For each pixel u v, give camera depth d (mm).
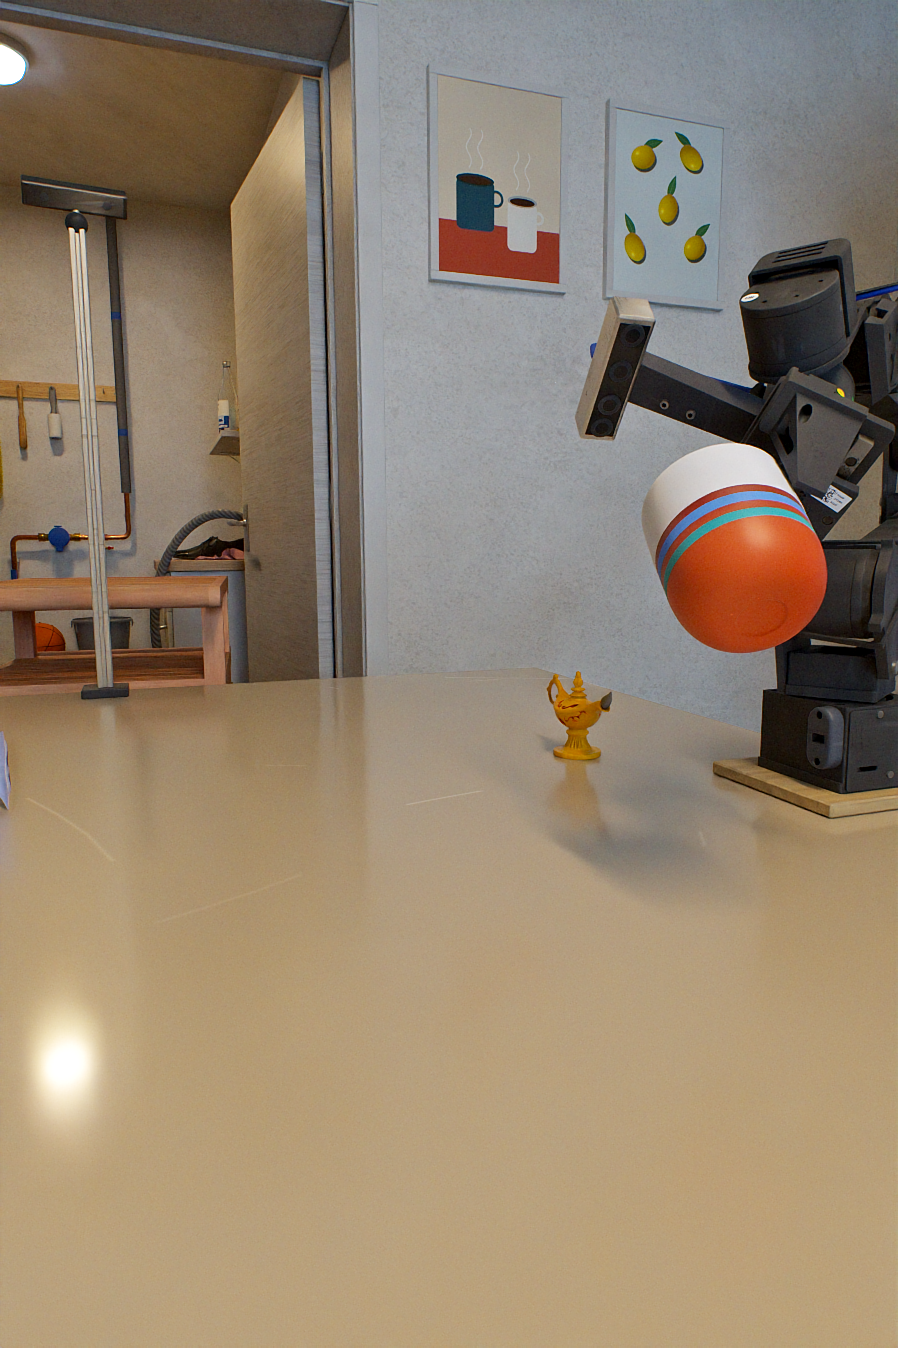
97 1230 251
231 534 4156
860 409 451
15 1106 308
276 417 2362
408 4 1756
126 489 3899
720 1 1986
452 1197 263
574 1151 283
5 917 468
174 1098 312
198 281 3962
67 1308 225
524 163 1863
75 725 989
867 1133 291
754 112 2052
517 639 2021
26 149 3341
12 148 3332
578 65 1892
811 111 2104
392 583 1901
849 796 648
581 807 662
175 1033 354
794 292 513
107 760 821
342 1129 294
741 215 2076
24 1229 252
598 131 1927
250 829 614
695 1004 374
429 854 561
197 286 3963
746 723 2276
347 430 1923
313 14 1743
